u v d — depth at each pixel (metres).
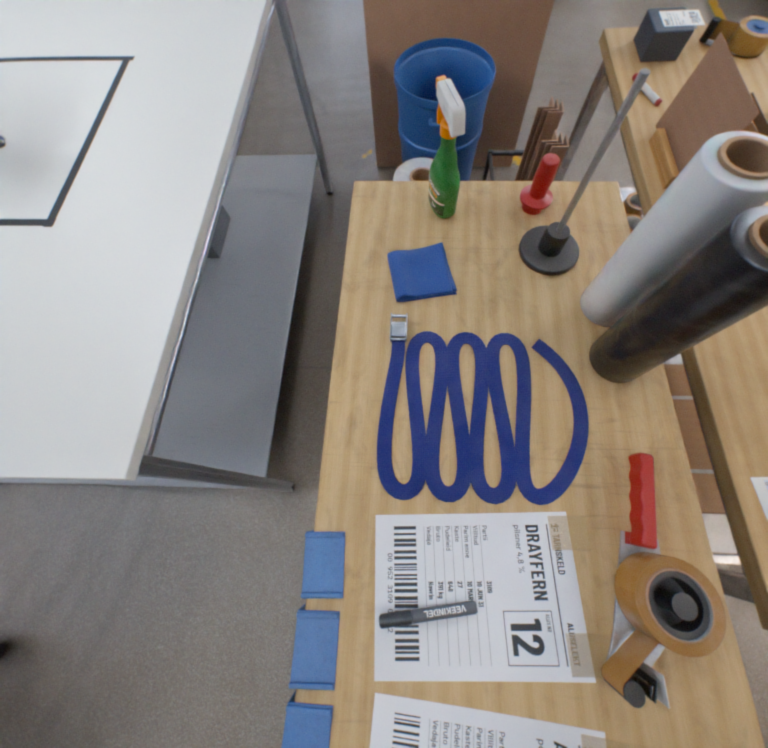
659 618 0.446
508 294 0.680
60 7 1.086
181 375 1.373
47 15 1.072
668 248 0.457
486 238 0.730
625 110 0.452
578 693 0.461
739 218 0.352
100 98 0.923
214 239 1.523
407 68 1.486
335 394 0.619
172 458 1.258
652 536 0.482
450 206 0.720
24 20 1.067
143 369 0.638
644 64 1.101
